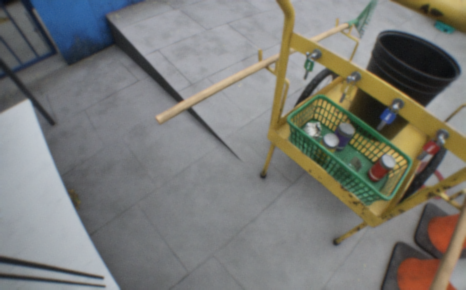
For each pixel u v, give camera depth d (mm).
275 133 792
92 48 1680
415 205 476
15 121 975
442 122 335
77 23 1469
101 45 1719
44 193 764
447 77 637
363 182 625
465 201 426
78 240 676
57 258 635
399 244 892
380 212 688
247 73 639
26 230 677
